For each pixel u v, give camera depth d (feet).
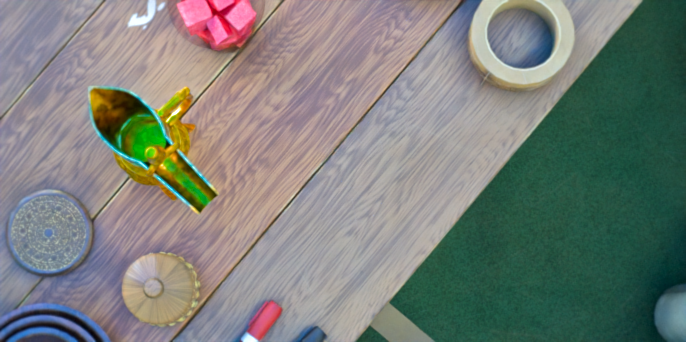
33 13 4.905
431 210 4.823
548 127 7.498
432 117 4.858
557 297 7.399
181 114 4.486
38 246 4.783
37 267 4.775
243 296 4.794
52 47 4.891
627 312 7.389
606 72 7.528
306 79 4.875
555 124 7.499
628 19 7.559
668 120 7.499
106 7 4.905
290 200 4.833
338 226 4.818
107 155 4.848
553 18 4.761
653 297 7.397
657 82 7.521
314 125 4.857
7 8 4.907
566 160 7.478
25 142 4.855
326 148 4.848
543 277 7.411
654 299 7.396
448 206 4.824
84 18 4.902
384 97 4.866
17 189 4.837
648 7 7.566
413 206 4.825
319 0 4.905
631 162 7.475
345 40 4.889
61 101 4.870
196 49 4.887
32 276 4.804
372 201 4.827
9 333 4.619
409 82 4.871
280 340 4.777
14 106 4.869
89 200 4.832
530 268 7.417
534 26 4.891
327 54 4.884
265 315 4.732
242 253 4.811
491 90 4.867
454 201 4.826
